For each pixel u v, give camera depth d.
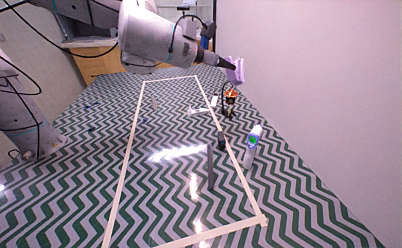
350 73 0.441
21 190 0.582
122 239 0.445
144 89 1.253
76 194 0.557
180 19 0.375
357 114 0.437
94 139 0.787
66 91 2.116
